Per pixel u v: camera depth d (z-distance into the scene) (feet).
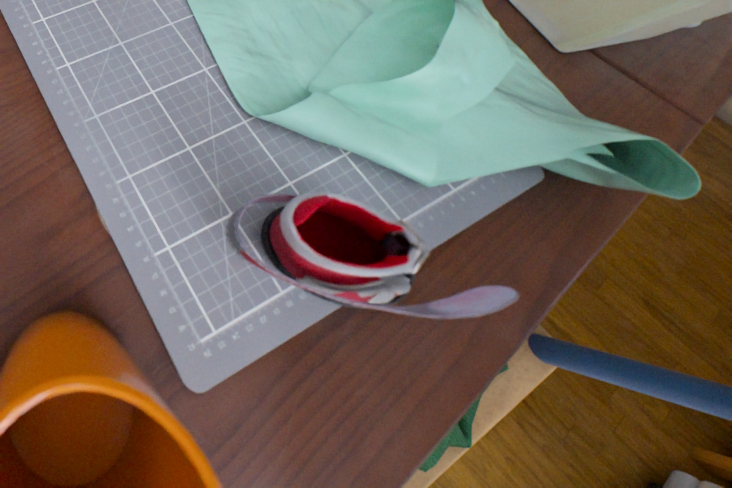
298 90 0.750
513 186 0.668
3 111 0.751
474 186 0.668
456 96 0.632
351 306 0.546
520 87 0.724
